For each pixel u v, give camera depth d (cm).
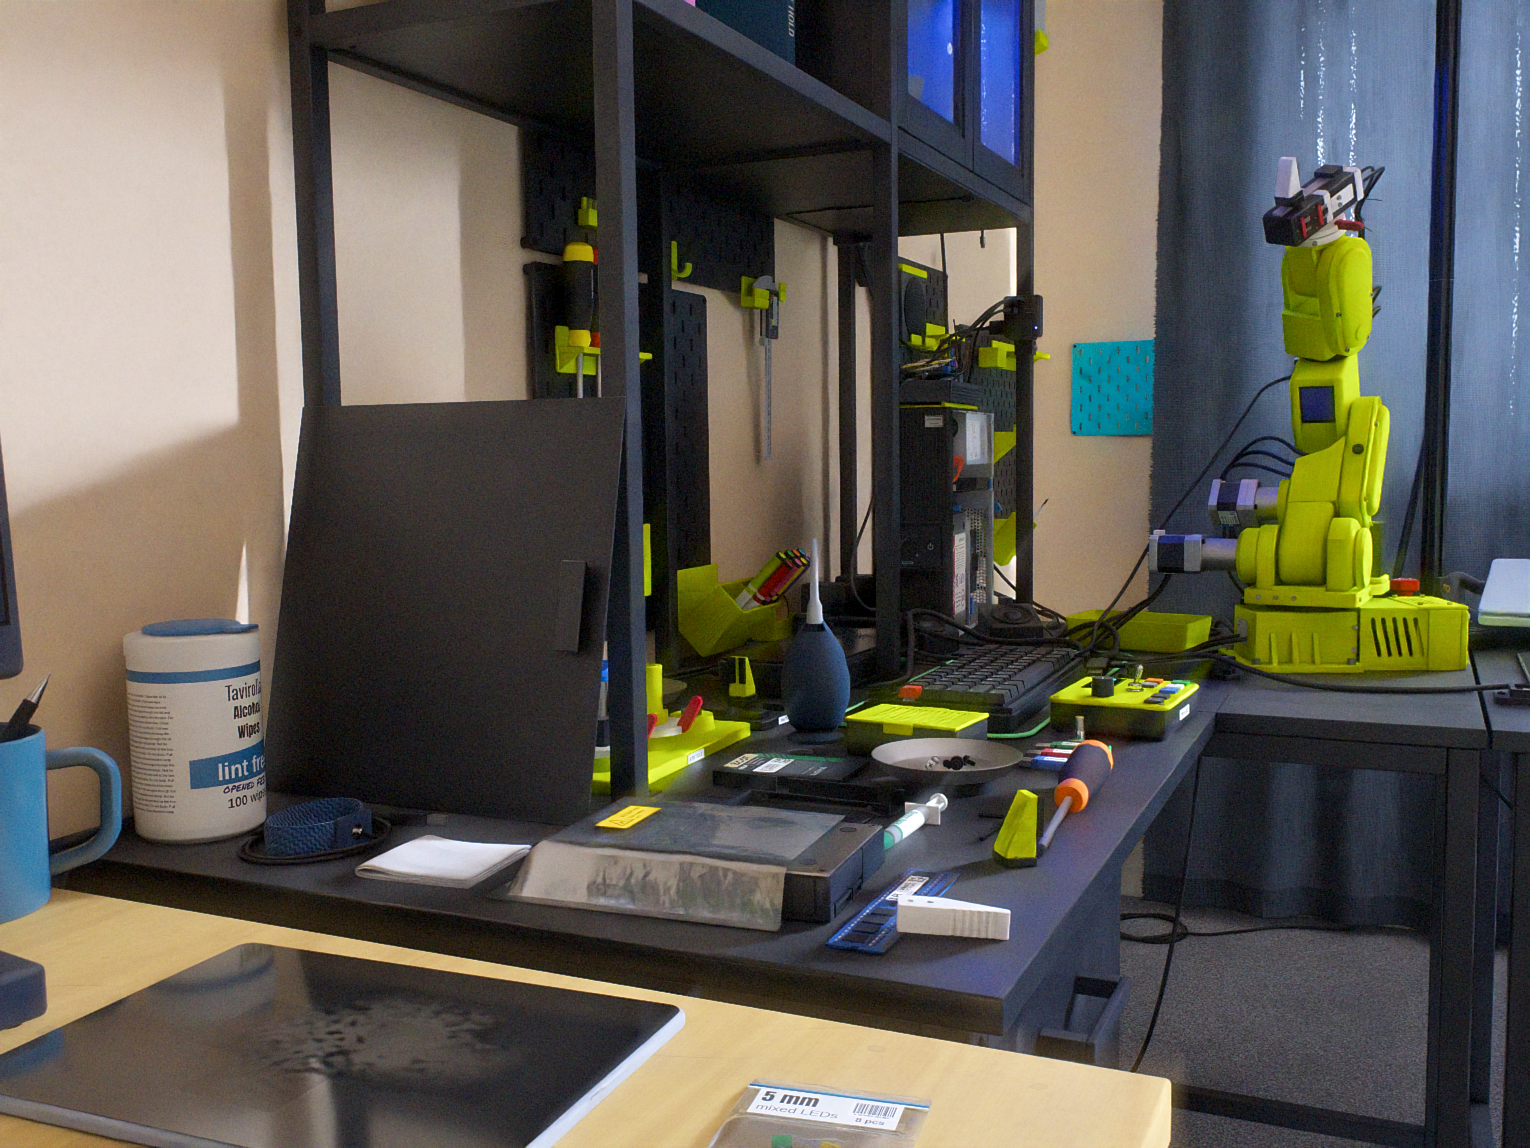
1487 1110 181.9
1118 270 300.2
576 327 136.0
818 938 69.7
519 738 93.3
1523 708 126.6
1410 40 261.8
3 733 76.7
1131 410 300.3
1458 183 259.4
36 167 86.8
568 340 136.7
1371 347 267.4
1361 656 148.8
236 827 89.3
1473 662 156.2
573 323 135.9
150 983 64.9
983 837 86.4
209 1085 52.6
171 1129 49.2
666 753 108.1
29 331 86.6
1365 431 152.5
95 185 90.6
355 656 99.9
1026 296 187.1
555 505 94.4
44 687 78.0
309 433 104.4
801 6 141.8
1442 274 165.8
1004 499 287.8
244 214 102.2
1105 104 298.3
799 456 195.0
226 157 100.5
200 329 98.7
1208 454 284.5
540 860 76.6
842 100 126.8
